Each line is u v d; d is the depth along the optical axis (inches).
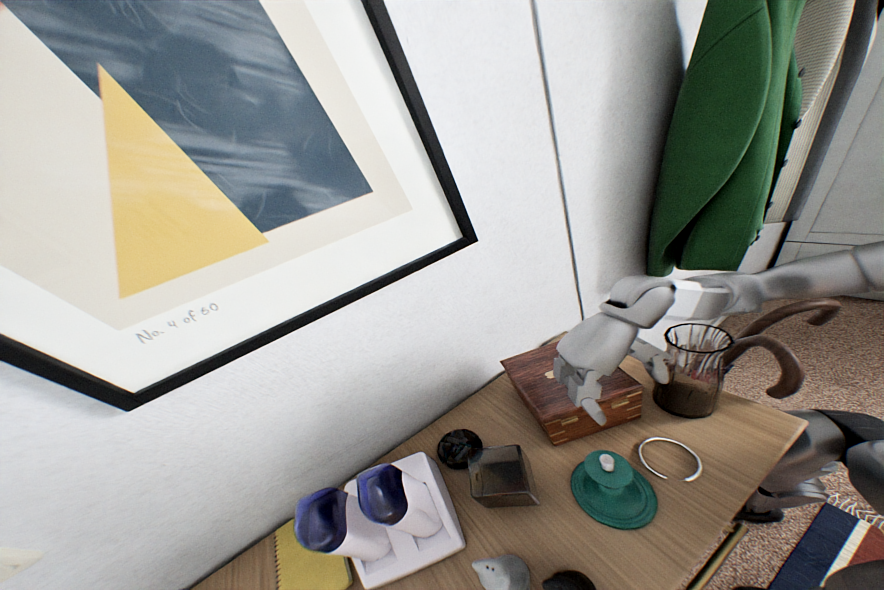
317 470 20.47
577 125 19.15
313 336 16.10
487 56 14.48
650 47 19.47
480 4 13.37
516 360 20.86
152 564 17.05
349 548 13.73
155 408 13.66
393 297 17.63
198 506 16.96
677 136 21.47
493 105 15.70
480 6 13.40
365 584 15.33
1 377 10.67
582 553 14.41
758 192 21.25
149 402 13.43
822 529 30.66
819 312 20.81
